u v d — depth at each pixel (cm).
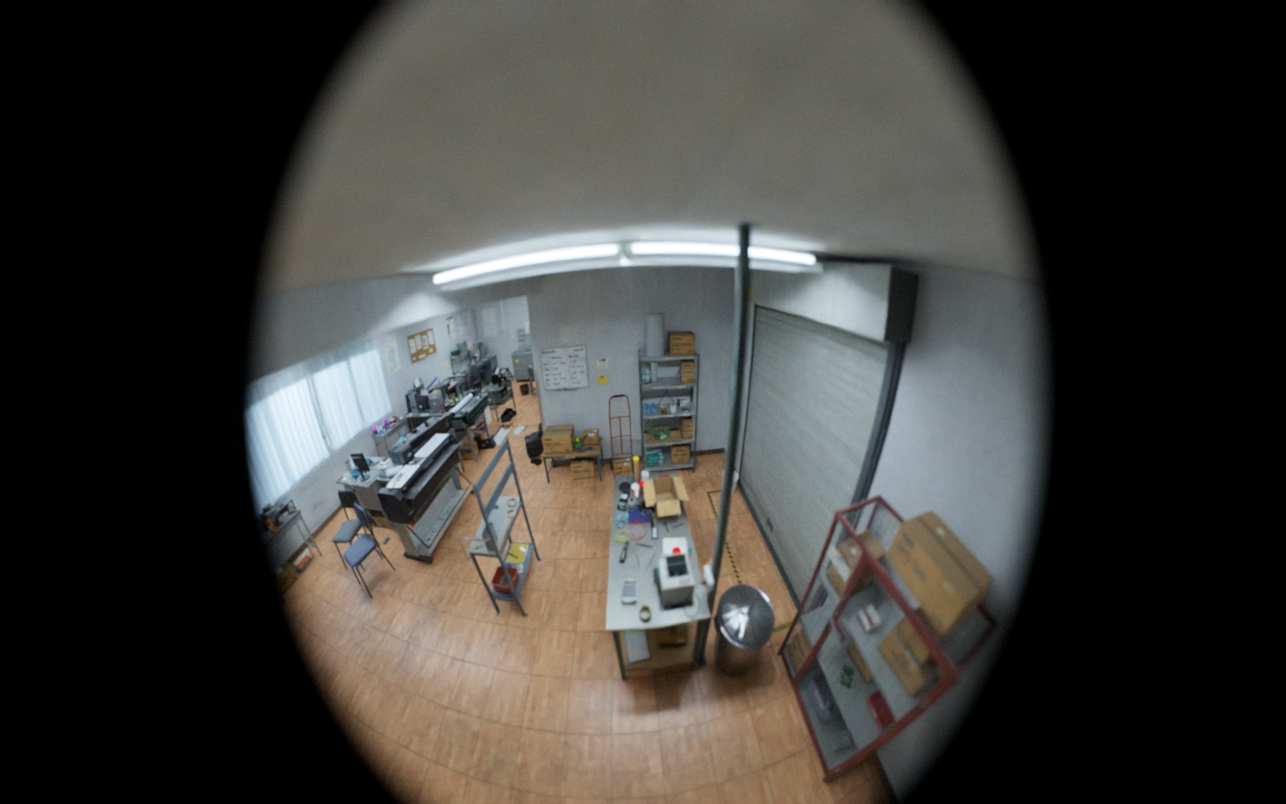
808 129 26.8
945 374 87.4
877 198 41.7
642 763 122.7
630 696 164.7
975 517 65.6
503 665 172.6
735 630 155.6
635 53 18.0
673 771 117.5
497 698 147.7
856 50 12.4
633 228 107.5
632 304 381.6
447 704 130.1
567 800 98.0
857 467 153.2
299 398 202.1
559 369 398.0
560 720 144.1
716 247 126.2
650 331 361.6
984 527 59.9
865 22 9.6
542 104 23.5
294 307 43.9
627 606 158.1
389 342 426.3
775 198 59.0
